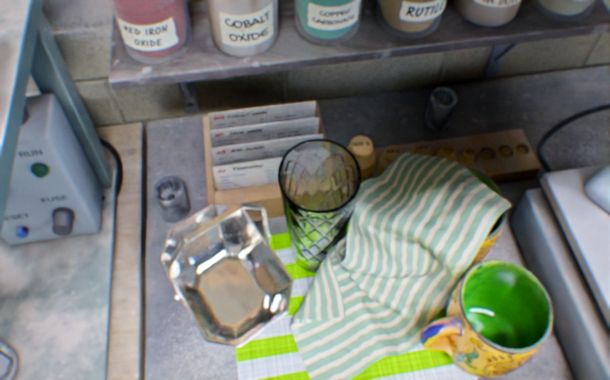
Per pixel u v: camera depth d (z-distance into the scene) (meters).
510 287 0.516
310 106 0.622
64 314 0.538
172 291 0.577
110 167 0.624
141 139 0.691
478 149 0.661
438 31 0.557
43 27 0.456
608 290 0.467
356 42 0.546
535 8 0.580
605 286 0.469
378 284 0.548
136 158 0.673
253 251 0.560
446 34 0.555
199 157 0.676
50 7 0.558
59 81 0.489
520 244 0.592
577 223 0.504
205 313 0.534
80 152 0.541
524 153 0.664
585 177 0.533
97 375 0.506
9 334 0.526
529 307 0.505
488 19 0.552
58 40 0.591
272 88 0.704
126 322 0.557
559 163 0.679
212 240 0.570
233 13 0.488
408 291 0.555
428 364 0.536
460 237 0.497
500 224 0.511
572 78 0.762
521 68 0.757
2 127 0.355
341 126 0.707
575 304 0.501
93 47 0.606
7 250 0.576
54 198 0.519
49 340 0.523
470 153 0.647
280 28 0.556
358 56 0.541
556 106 0.732
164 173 0.661
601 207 0.514
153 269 0.591
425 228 0.505
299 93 0.720
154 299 0.572
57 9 0.562
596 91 0.749
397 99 0.735
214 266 0.569
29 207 0.523
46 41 0.460
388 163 0.627
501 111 0.726
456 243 0.495
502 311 0.540
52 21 0.572
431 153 0.657
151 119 0.710
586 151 0.690
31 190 0.504
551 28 0.562
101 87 0.653
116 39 0.543
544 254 0.544
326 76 0.704
